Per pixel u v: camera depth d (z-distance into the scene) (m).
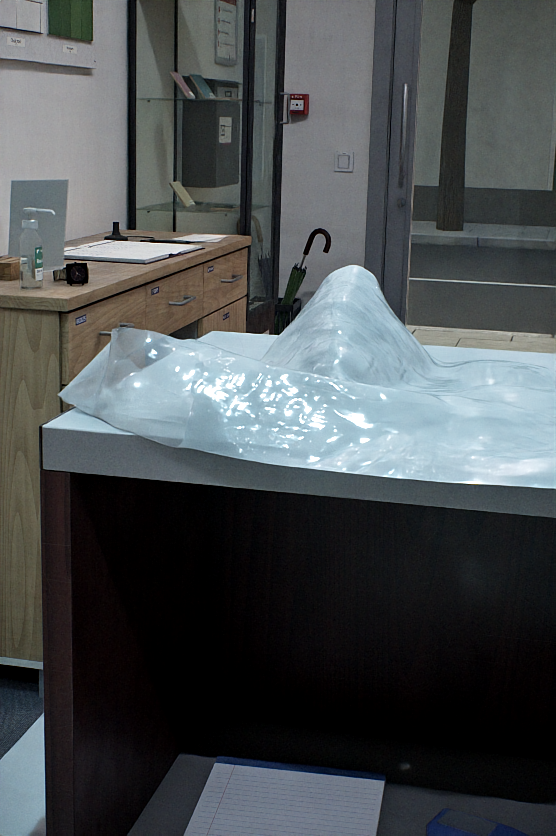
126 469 0.824
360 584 1.157
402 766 1.134
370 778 1.091
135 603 0.987
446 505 0.780
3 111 3.317
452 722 1.167
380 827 1.036
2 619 2.840
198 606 1.166
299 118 5.630
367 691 1.179
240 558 1.179
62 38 3.604
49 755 0.886
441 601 1.143
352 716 1.188
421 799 1.080
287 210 5.734
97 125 3.962
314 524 1.155
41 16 3.436
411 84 5.487
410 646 1.160
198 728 1.194
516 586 1.124
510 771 1.131
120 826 0.995
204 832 1.002
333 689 1.187
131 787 1.015
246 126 4.111
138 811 1.038
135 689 1.005
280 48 4.408
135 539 0.975
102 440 0.823
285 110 5.637
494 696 1.151
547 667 1.134
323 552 1.159
